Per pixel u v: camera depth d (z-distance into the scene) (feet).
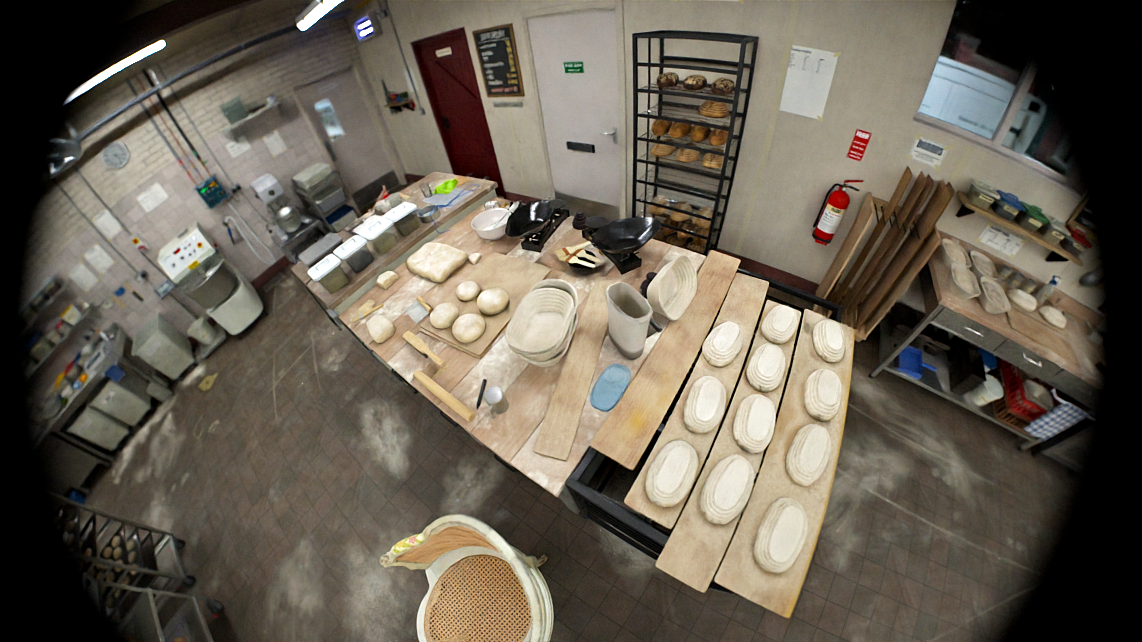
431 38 8.825
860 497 4.722
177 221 8.247
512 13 7.001
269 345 9.453
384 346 4.855
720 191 6.274
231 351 9.574
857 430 5.546
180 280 7.633
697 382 3.683
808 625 3.626
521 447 3.612
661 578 4.608
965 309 3.815
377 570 5.016
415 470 6.321
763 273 8.584
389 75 11.284
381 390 7.745
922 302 5.902
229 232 9.970
